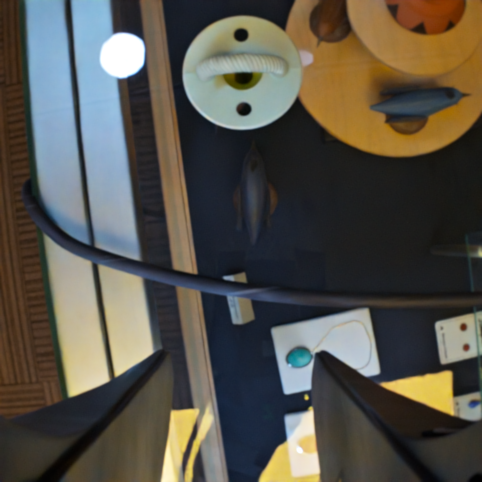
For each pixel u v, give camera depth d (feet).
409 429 0.260
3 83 4.130
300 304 0.891
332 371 0.405
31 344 4.117
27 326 4.118
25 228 4.118
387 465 0.257
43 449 0.204
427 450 0.215
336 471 0.377
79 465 0.236
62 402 0.312
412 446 0.233
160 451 0.432
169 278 0.893
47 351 4.110
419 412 0.295
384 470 0.262
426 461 0.215
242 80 0.903
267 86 0.812
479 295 0.868
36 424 0.263
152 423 0.398
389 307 0.879
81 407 0.304
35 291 4.114
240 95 0.815
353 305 0.880
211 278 0.894
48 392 4.110
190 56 0.816
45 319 4.110
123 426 0.314
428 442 0.214
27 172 4.117
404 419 0.283
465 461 0.177
